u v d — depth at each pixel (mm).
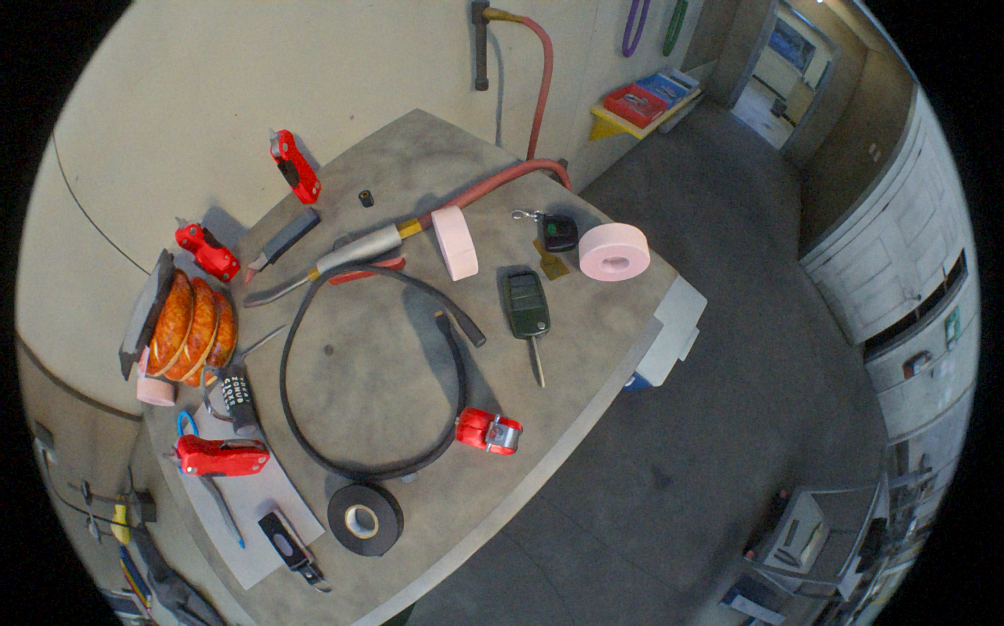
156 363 168
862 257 942
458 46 431
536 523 1032
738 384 1232
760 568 667
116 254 162
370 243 296
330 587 189
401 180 362
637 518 1026
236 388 232
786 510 802
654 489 1070
